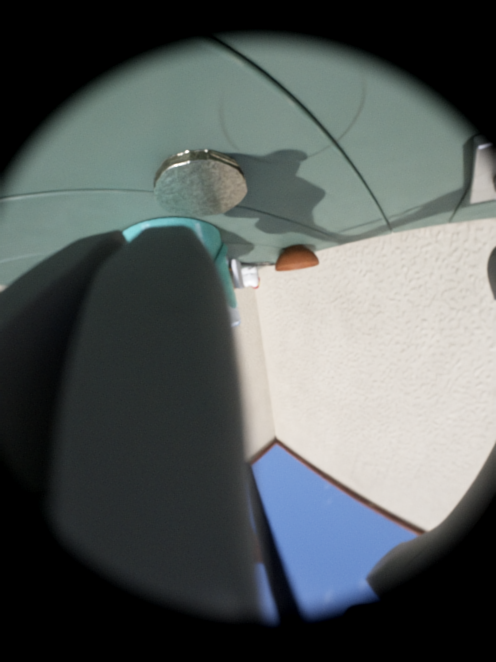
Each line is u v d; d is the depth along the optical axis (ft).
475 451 0.727
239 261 1.531
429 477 1.063
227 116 0.187
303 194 0.497
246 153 0.289
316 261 1.155
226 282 0.708
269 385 3.123
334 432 2.089
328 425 2.155
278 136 0.246
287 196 0.506
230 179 0.342
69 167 0.170
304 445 2.730
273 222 0.732
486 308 0.656
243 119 0.198
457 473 0.832
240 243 1.005
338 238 1.094
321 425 2.268
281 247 1.238
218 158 0.273
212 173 0.308
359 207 0.595
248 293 2.608
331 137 0.260
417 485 1.167
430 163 0.256
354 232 0.957
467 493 0.197
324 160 0.322
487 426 0.670
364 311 1.441
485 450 0.657
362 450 1.753
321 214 0.674
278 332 2.520
